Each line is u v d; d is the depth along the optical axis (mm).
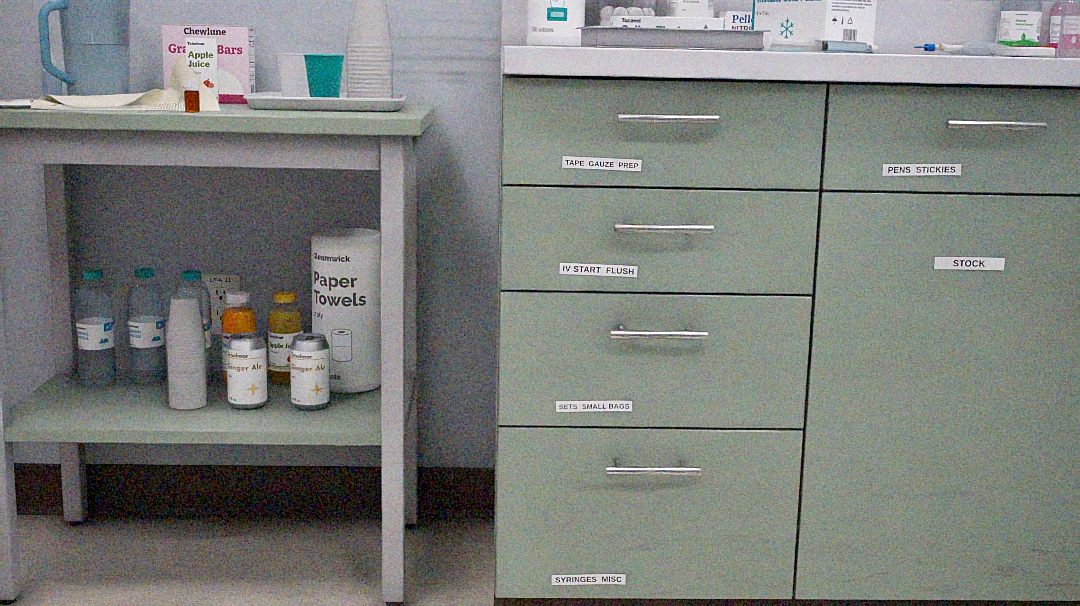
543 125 1708
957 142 1733
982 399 1810
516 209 1730
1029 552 1861
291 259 2331
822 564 1853
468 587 2120
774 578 1855
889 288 1772
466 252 2340
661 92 1705
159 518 2395
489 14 2254
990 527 1850
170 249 2319
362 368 2192
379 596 2078
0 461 1963
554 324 1765
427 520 2415
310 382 2072
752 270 1759
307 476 2413
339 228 2242
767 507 1832
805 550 1847
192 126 1842
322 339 2077
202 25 2154
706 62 1674
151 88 2259
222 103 2175
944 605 1960
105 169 2285
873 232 1755
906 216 1752
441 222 2327
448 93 2279
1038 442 1826
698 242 1749
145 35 2240
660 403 1794
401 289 1930
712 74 1678
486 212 2326
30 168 2280
